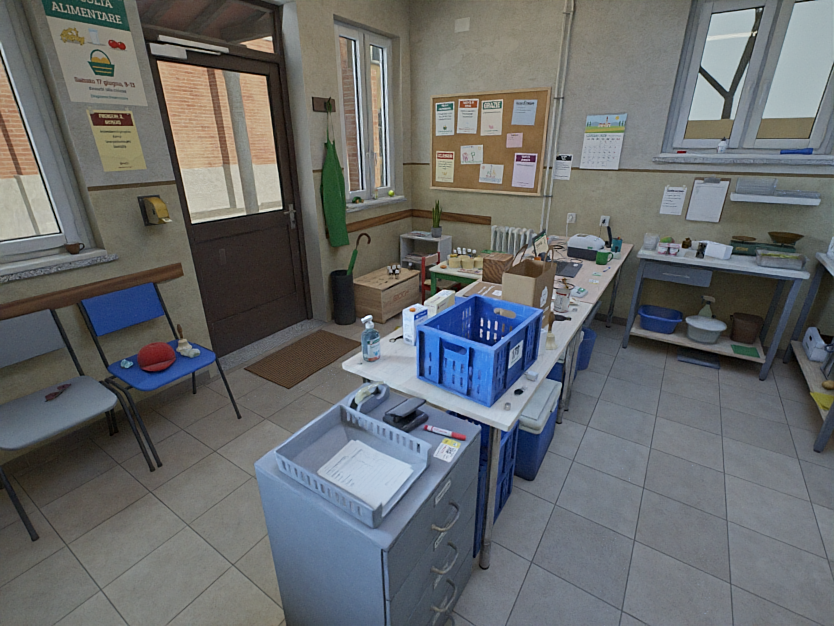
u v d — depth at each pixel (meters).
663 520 1.803
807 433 2.334
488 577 1.570
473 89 3.782
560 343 1.748
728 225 3.058
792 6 2.586
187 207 2.734
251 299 3.305
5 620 1.434
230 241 3.047
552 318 1.671
